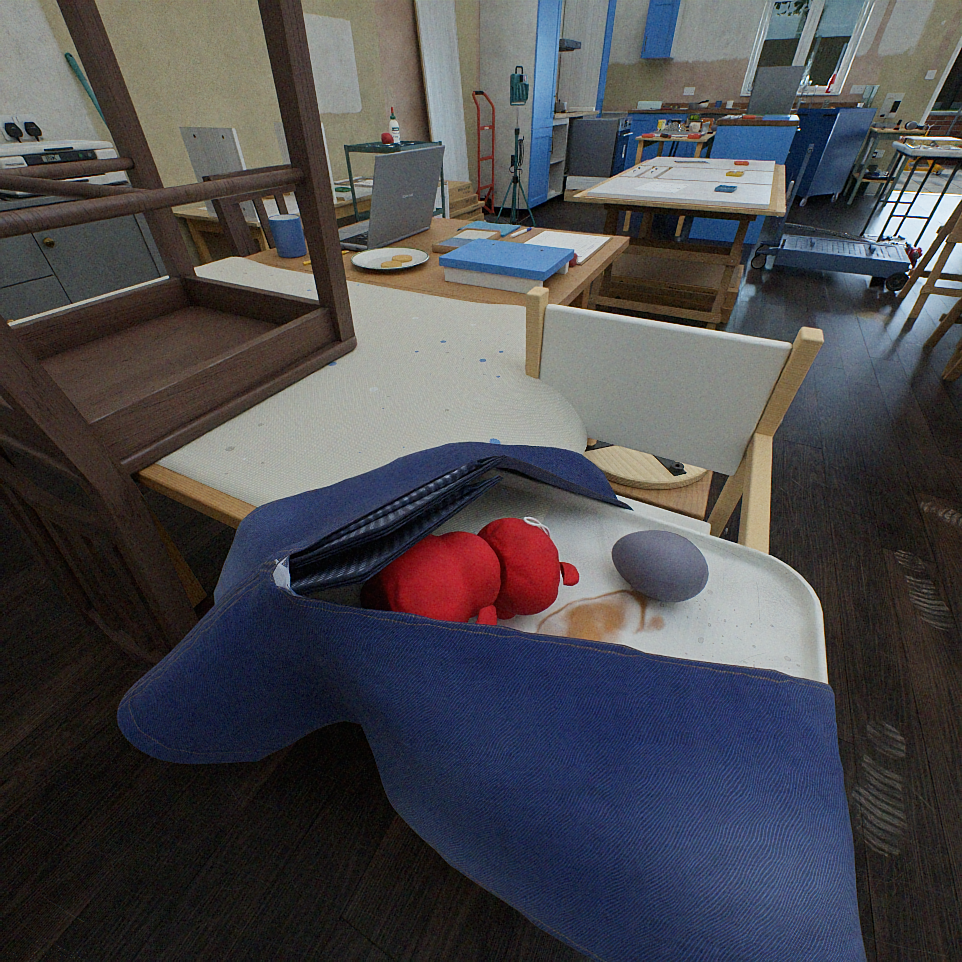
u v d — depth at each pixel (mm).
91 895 808
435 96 4017
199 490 510
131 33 2167
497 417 632
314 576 298
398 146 2576
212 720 345
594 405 696
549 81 4792
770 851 246
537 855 274
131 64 2199
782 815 256
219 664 319
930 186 6796
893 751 976
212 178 1292
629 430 692
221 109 2612
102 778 947
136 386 648
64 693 1083
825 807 263
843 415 1992
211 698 331
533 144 4861
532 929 771
